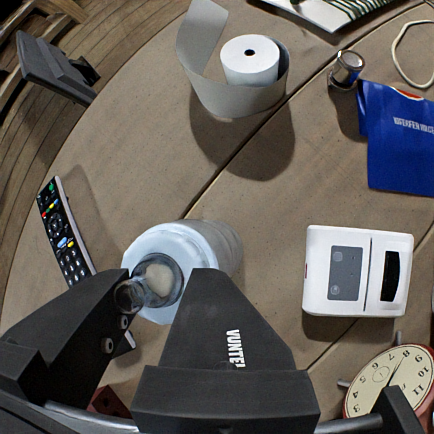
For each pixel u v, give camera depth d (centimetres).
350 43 20.6
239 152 24.8
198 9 16.6
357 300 23.1
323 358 28.6
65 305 8.3
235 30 21.1
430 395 16.2
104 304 9.2
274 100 21.9
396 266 21.7
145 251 12.2
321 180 24.7
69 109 94.1
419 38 18.3
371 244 22.5
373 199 24.7
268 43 16.4
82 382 6.9
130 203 26.2
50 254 28.1
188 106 23.7
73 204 26.6
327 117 23.2
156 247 12.2
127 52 86.5
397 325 27.2
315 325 27.7
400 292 22.1
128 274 11.7
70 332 6.8
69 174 25.8
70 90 63.1
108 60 87.5
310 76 22.4
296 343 28.3
